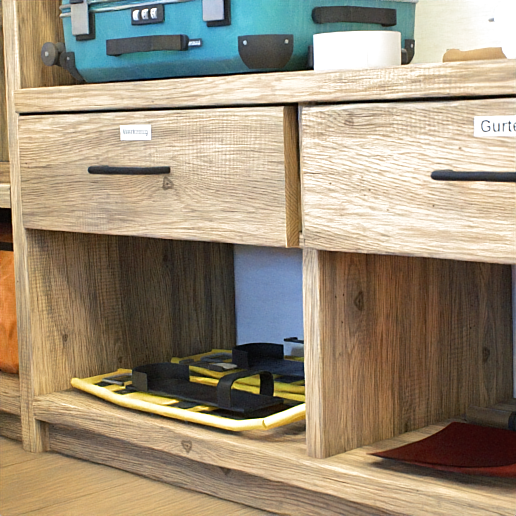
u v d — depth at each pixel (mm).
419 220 1484
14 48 2052
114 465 2007
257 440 1774
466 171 1383
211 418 1824
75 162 1952
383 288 1743
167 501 1827
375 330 1735
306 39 1714
